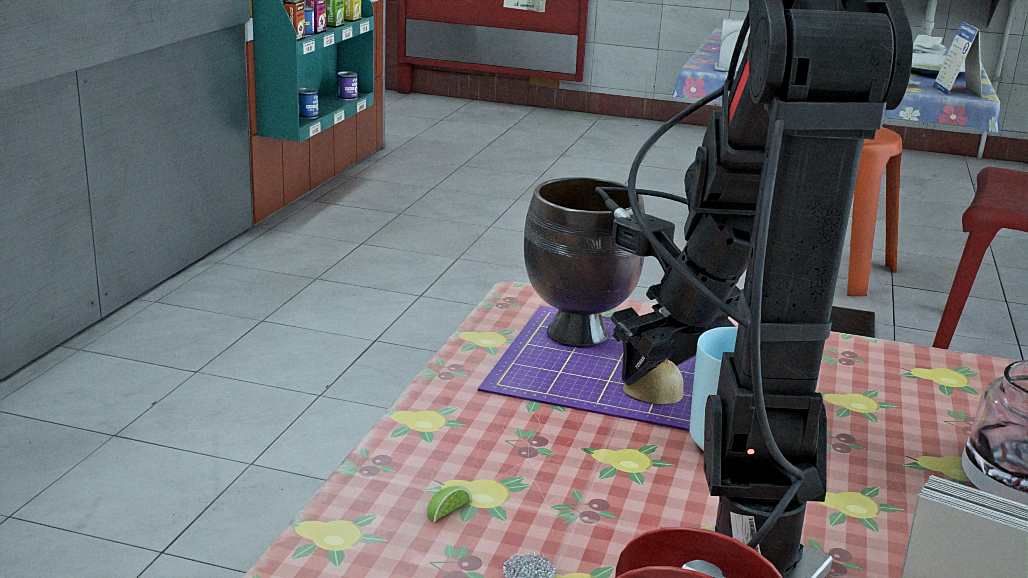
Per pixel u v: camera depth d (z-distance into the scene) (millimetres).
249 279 3272
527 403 1068
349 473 939
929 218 4115
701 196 946
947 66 2532
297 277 3303
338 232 3678
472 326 1226
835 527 900
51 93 2628
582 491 931
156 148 3070
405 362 2819
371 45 4012
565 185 1198
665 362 1080
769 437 686
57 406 2532
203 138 3292
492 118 5207
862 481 967
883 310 3283
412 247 3583
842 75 669
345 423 2521
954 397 1123
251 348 2851
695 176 952
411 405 1054
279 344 2880
